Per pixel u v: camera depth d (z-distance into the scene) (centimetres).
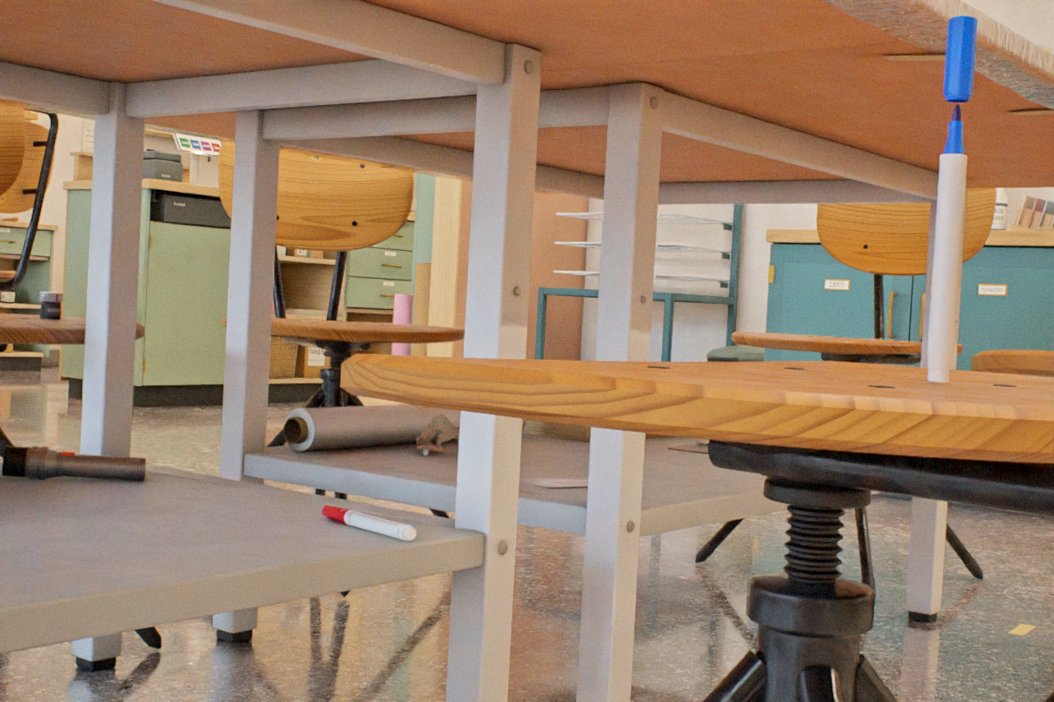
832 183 237.1
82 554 110.5
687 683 180.0
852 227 286.2
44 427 455.9
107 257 168.6
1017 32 416.8
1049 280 356.5
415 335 231.2
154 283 550.4
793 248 401.7
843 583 66.3
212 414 537.5
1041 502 53.6
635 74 143.5
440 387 54.9
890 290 383.1
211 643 187.5
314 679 172.5
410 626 203.4
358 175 266.4
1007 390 61.9
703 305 483.4
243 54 144.0
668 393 48.3
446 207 457.8
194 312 567.2
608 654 149.5
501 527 132.5
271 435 469.2
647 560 268.6
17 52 150.4
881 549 297.0
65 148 787.1
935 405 46.5
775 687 65.3
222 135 219.4
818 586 65.2
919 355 277.0
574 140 201.7
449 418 213.7
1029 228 392.9
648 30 121.0
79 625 95.8
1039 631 223.0
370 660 183.0
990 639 215.3
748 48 126.6
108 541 116.8
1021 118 159.0
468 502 132.6
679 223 482.8
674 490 171.2
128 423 172.0
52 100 162.2
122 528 123.4
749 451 63.4
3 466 148.5
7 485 145.6
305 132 181.1
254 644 188.1
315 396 244.3
